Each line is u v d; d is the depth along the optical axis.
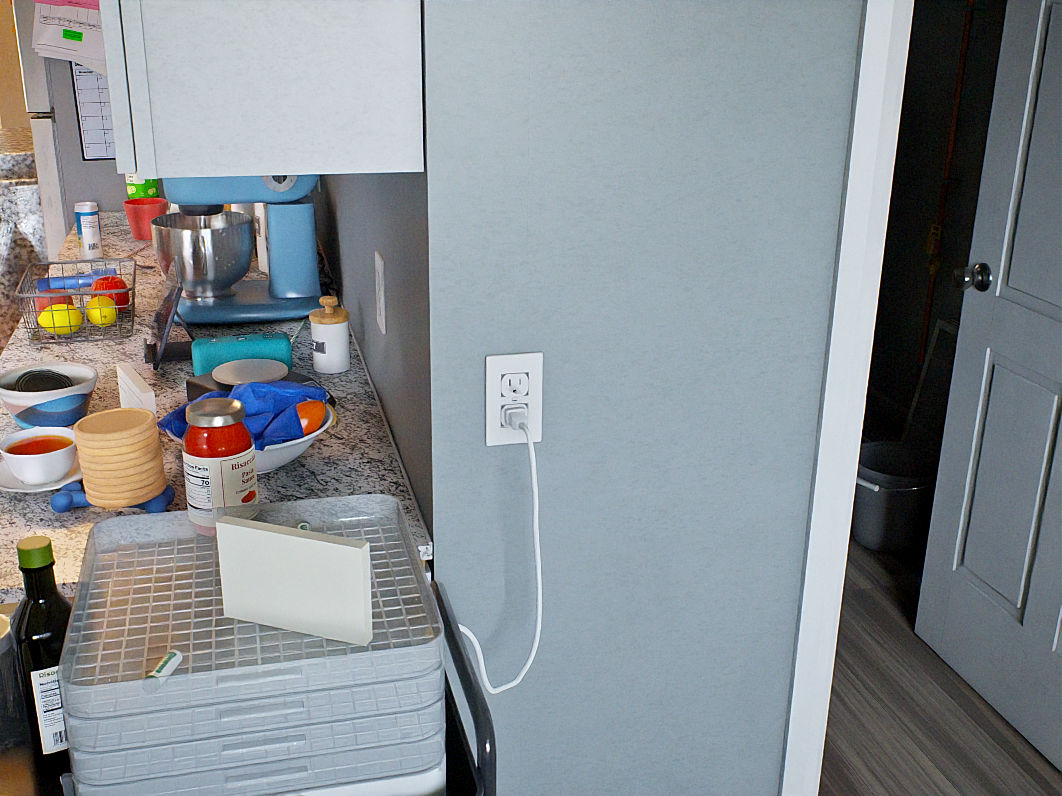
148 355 2.111
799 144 1.382
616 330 1.405
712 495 1.520
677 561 1.541
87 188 3.360
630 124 1.322
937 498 2.838
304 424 1.598
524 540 1.472
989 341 2.596
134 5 1.163
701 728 1.648
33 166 4.070
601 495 1.478
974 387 2.661
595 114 1.308
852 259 1.437
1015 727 2.604
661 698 1.612
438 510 1.428
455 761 1.195
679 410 1.464
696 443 1.487
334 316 2.017
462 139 1.281
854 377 1.492
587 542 1.496
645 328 1.414
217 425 1.399
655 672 1.594
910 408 4.093
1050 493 2.433
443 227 1.309
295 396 1.665
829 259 1.445
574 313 1.384
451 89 1.259
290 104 1.238
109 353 2.137
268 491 1.583
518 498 1.450
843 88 1.372
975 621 2.722
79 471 1.615
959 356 2.709
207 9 1.186
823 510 1.555
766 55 1.335
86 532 1.460
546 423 1.424
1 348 4.181
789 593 1.605
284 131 1.245
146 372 2.040
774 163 1.383
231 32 1.199
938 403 3.961
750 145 1.367
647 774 1.652
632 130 1.325
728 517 1.538
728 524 1.541
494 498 1.441
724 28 1.312
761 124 1.362
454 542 1.448
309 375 2.039
